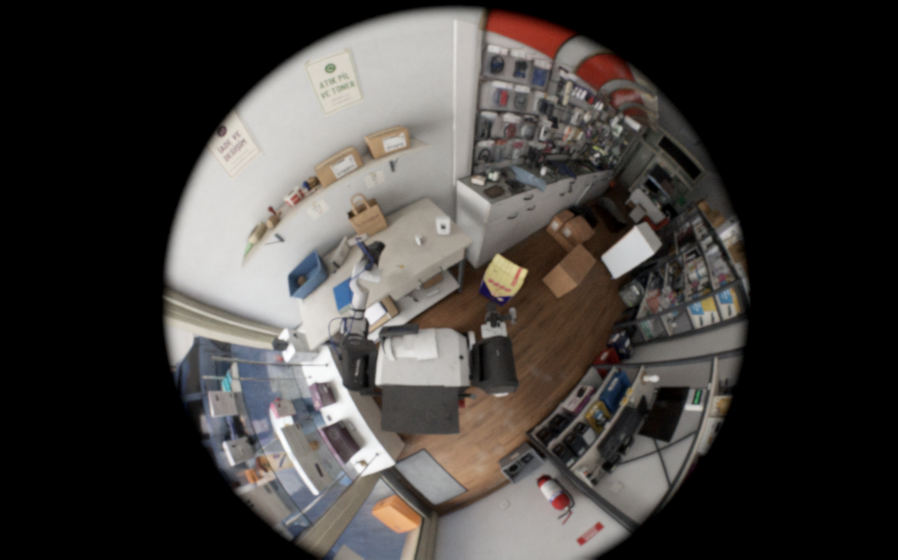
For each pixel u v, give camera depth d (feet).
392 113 1.567
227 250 1.093
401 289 3.121
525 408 4.606
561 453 2.549
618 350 4.708
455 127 2.336
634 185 10.365
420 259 3.062
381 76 0.866
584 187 5.777
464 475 3.714
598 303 5.941
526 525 1.454
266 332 2.883
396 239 3.239
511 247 6.773
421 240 3.223
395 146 1.808
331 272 2.963
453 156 3.085
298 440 1.593
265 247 1.812
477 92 1.629
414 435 4.263
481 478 3.653
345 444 2.633
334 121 1.158
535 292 6.062
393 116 1.628
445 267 3.538
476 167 3.676
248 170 0.712
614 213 6.910
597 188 7.248
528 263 6.512
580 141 4.219
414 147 1.950
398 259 3.063
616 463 1.479
